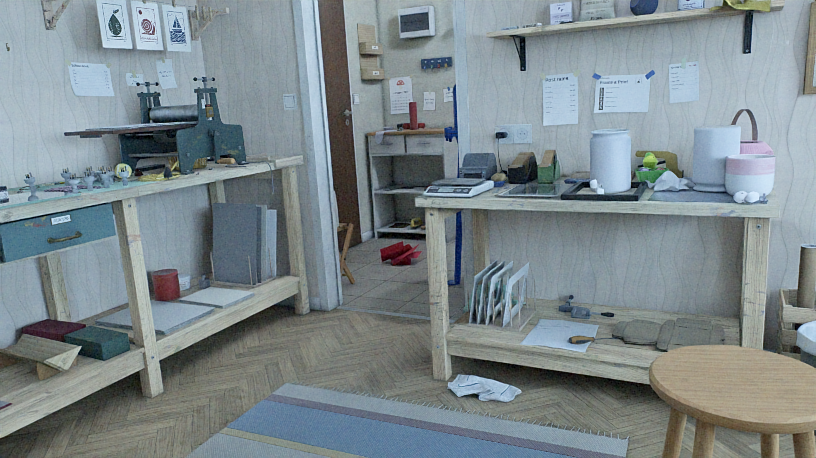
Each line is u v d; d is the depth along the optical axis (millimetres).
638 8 2317
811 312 2159
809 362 1973
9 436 2304
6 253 1999
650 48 2459
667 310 2639
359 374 2639
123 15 2772
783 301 2246
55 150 2770
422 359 2753
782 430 997
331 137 4609
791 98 2283
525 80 2708
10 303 2626
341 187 4756
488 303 2746
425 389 2469
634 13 2348
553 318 2597
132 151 2945
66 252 2835
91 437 2259
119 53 3034
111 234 2331
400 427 2184
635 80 2507
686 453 1948
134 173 2775
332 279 3479
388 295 3678
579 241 2748
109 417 2399
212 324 2840
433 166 5204
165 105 3290
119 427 2318
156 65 3226
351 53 4851
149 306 2505
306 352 2907
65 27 2788
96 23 2920
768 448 1239
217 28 3417
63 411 2472
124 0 2773
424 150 4837
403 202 5407
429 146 4810
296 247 3346
